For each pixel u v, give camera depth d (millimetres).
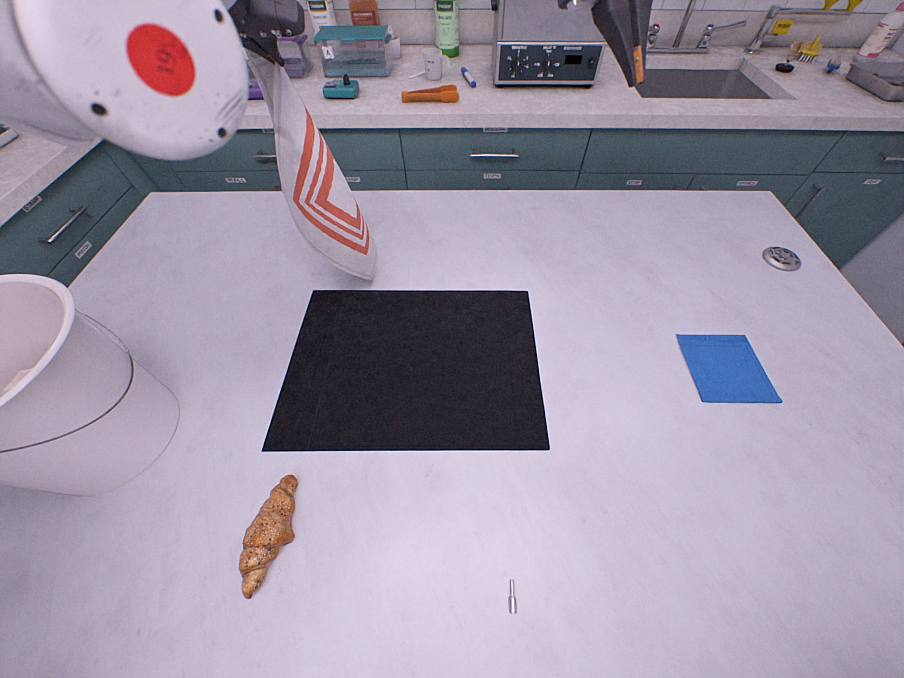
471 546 530
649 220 976
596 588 499
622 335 752
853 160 1152
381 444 617
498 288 830
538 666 452
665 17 1293
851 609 483
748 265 874
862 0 1179
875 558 517
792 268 855
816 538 533
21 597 492
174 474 590
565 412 652
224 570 512
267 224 971
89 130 194
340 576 508
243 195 1050
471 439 621
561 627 474
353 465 598
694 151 1135
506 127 1047
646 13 341
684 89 1375
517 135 1099
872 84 1098
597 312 788
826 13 1217
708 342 736
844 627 472
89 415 477
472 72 1197
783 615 480
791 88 1125
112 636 469
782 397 668
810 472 589
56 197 932
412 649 462
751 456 604
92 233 1025
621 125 1040
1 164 875
